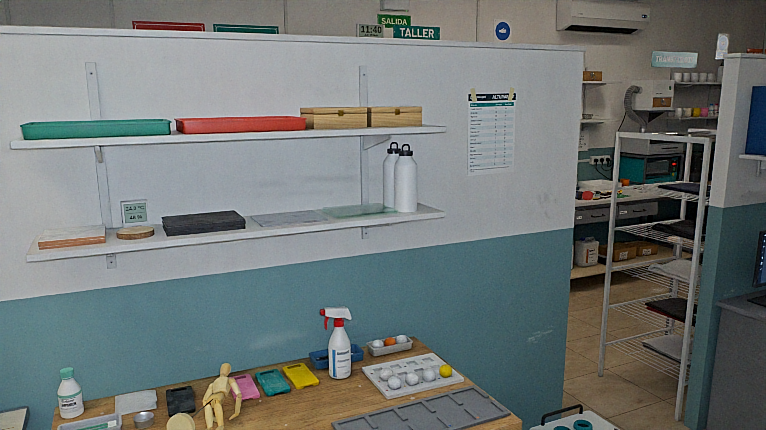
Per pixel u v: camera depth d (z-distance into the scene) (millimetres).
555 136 2308
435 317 2225
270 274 1913
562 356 2554
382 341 2088
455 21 5014
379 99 1960
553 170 2336
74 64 1564
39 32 1511
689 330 3089
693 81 6124
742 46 6627
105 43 1586
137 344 1773
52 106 1560
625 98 5835
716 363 2990
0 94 1505
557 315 2495
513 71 2166
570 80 2287
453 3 4974
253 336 1928
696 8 6204
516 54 2158
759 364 2780
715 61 6481
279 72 1802
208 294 1838
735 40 6558
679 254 3813
